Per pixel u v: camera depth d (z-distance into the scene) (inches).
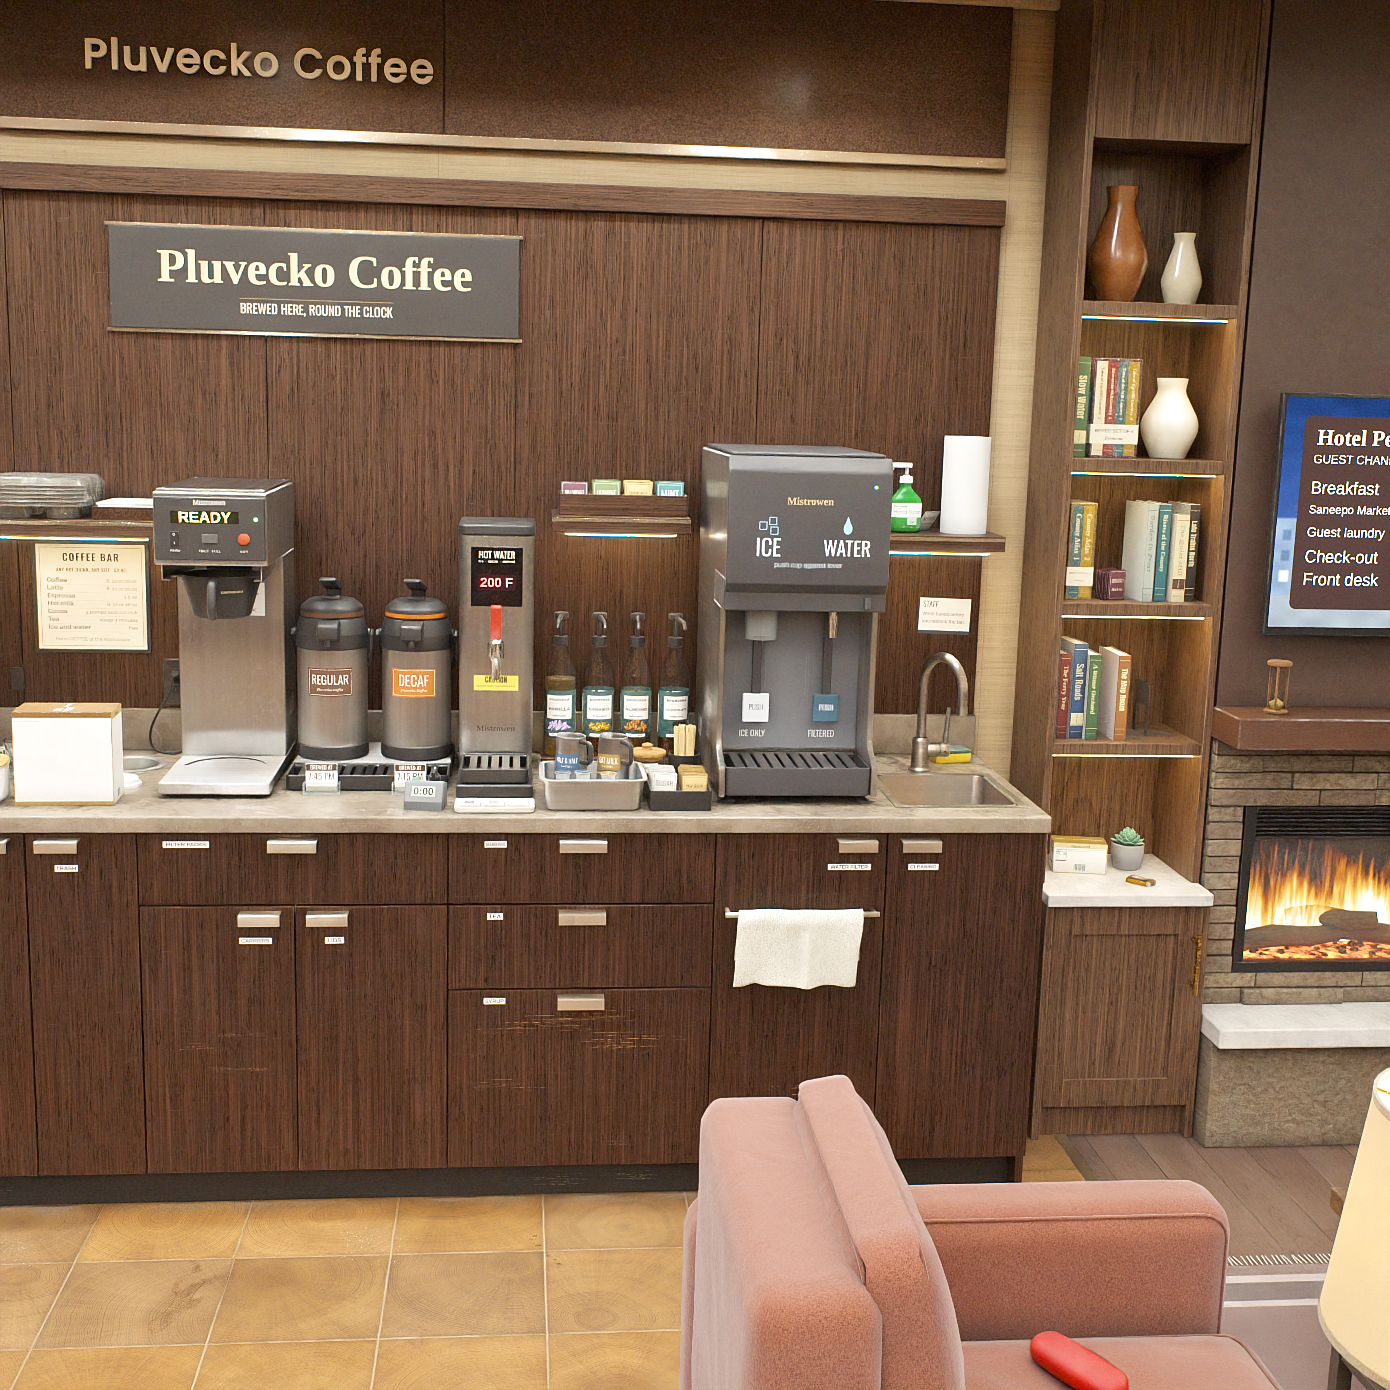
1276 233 154.30
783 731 153.24
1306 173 153.60
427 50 153.94
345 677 151.99
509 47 154.59
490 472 161.17
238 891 140.31
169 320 155.17
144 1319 129.16
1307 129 152.91
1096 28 149.49
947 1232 99.62
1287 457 154.90
